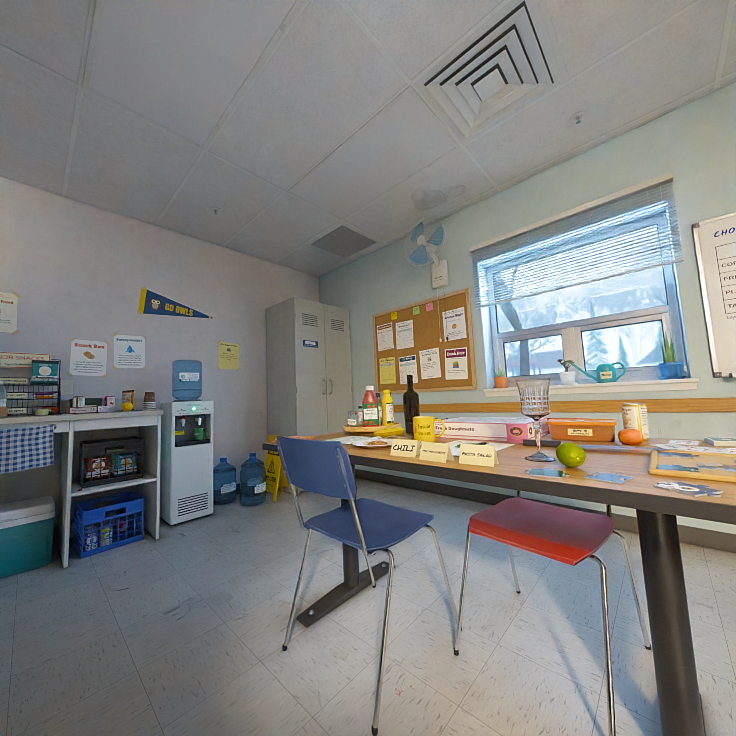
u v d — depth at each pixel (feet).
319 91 5.633
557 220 7.551
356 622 4.262
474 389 8.884
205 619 4.454
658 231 6.900
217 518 8.373
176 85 5.401
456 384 9.291
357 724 2.930
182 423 8.410
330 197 8.582
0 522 5.819
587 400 7.131
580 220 7.351
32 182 7.550
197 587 5.245
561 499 7.405
